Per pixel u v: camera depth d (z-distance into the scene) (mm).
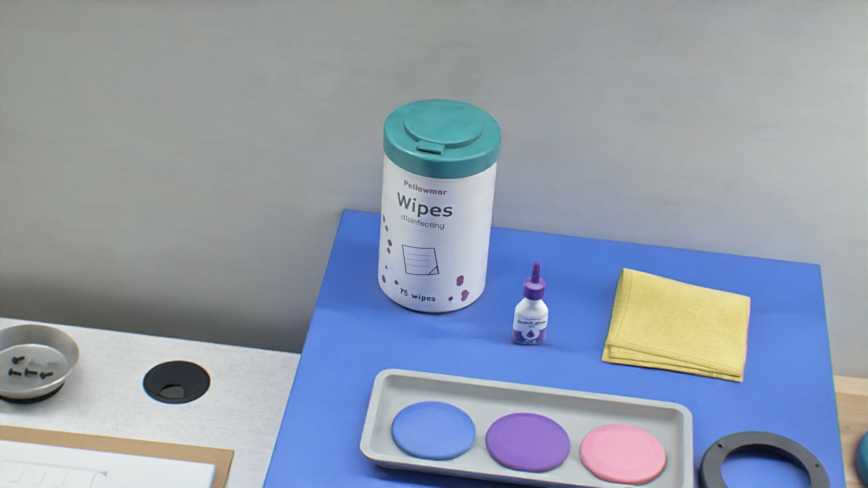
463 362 1547
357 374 1524
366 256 1672
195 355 1781
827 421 1510
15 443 1630
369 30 1617
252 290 1816
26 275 1840
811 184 1657
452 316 1602
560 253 1696
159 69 1669
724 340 1586
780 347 1593
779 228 1691
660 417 1486
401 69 1637
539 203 1708
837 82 1590
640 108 1631
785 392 1540
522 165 1684
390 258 1587
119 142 1725
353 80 1650
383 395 1484
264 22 1625
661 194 1684
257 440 1679
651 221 1704
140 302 1843
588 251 1702
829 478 1431
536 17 1588
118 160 1738
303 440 1448
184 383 1739
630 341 1576
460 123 1535
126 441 1661
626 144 1656
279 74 1656
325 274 1645
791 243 1700
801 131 1625
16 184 1771
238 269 1801
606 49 1598
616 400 1485
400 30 1613
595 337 1589
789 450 1453
